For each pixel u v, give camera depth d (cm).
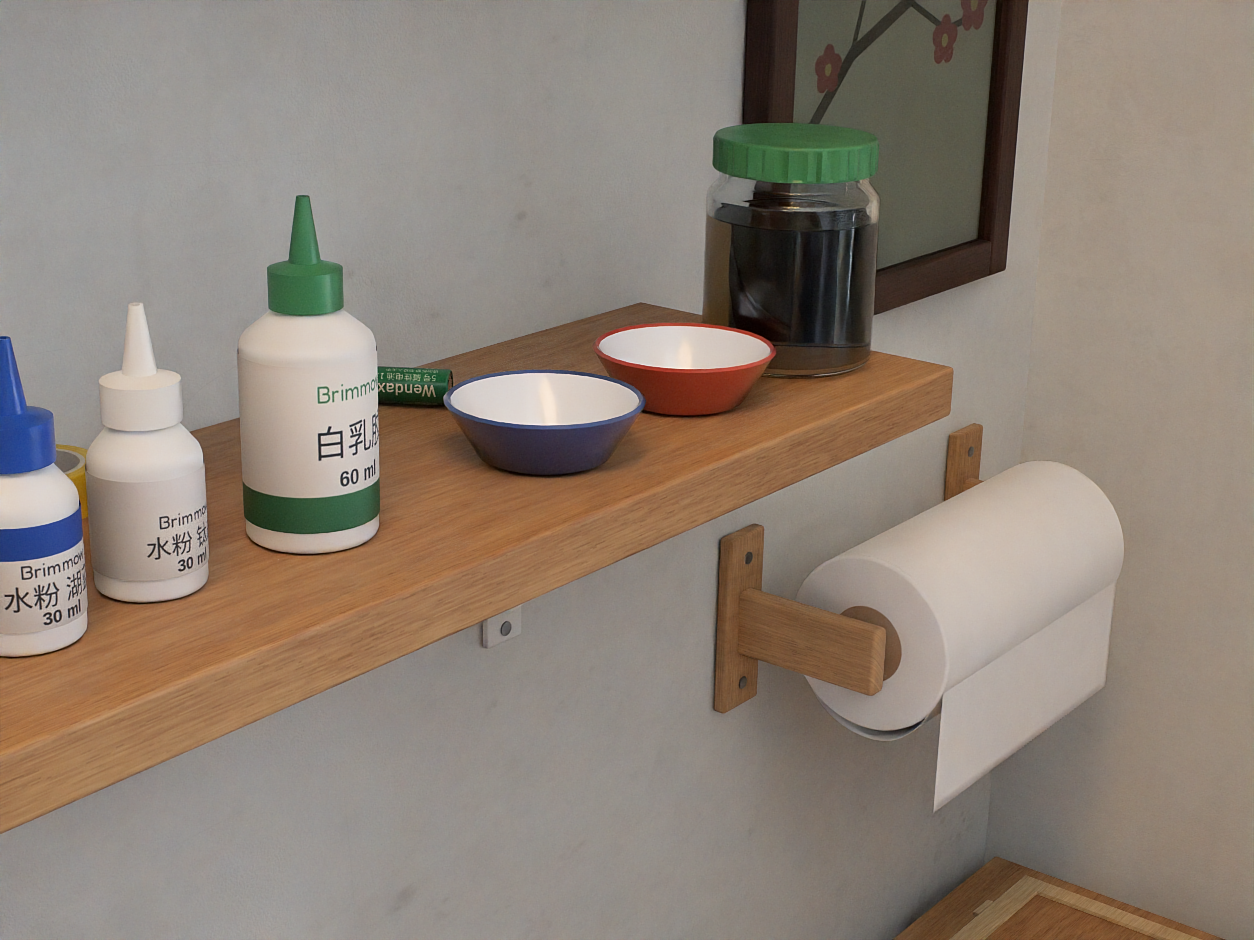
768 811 114.4
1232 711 126.1
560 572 64.8
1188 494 124.4
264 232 74.2
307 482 60.4
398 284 80.5
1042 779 136.1
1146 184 121.1
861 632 100.7
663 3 90.3
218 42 70.5
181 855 77.7
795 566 110.8
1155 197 121.0
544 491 67.6
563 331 87.9
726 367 79.4
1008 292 124.5
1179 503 124.9
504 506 66.0
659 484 68.6
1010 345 126.3
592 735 98.5
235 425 73.8
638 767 102.4
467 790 91.4
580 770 98.3
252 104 72.4
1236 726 126.2
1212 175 118.4
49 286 67.0
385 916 88.6
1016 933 127.4
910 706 102.6
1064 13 121.7
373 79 76.9
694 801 107.6
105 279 68.8
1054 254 126.1
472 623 61.8
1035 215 125.2
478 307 84.7
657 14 90.2
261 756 80.1
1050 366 128.1
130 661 53.6
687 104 93.5
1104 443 127.1
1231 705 126.0
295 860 83.1
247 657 54.3
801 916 120.4
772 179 78.7
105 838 74.4
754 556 105.3
